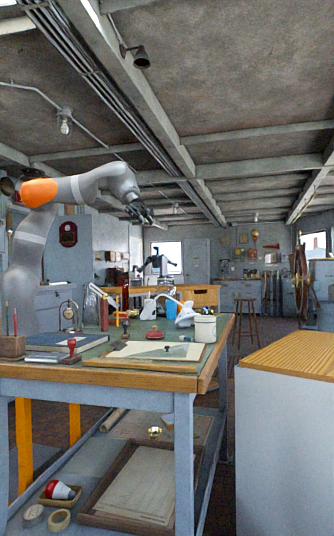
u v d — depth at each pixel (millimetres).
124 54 1698
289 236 7869
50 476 1288
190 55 1849
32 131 2823
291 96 2301
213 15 1561
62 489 1145
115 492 1173
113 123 2699
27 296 1408
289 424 1075
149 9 1521
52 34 1528
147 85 2102
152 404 868
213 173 3723
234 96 2299
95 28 1440
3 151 3068
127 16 1560
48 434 2213
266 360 1188
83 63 1730
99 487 1184
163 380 799
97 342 1135
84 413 2543
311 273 3449
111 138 3001
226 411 1844
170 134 2667
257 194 5042
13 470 1403
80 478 1274
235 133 2862
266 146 3244
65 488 1152
